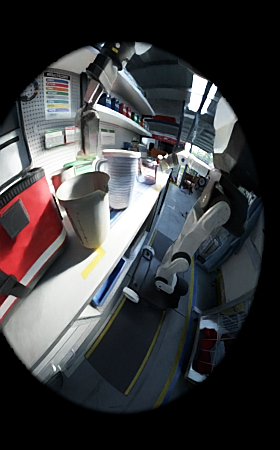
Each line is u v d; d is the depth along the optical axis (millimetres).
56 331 73
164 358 398
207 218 230
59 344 132
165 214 1870
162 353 435
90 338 533
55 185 204
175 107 709
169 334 547
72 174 233
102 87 123
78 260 160
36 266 96
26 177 57
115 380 293
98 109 342
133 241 1143
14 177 132
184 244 389
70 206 97
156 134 3462
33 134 223
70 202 90
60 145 411
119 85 370
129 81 320
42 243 102
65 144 438
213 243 835
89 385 229
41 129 249
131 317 696
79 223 118
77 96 296
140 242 1143
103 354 450
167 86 1113
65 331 87
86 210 107
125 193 229
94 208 114
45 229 103
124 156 162
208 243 947
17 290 59
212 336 258
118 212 266
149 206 305
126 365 393
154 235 1430
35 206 78
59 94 204
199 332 386
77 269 148
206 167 321
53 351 110
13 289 52
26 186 58
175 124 787
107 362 404
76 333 227
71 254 166
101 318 675
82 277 140
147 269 859
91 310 457
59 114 287
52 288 114
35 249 91
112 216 253
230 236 453
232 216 158
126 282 945
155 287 753
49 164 405
